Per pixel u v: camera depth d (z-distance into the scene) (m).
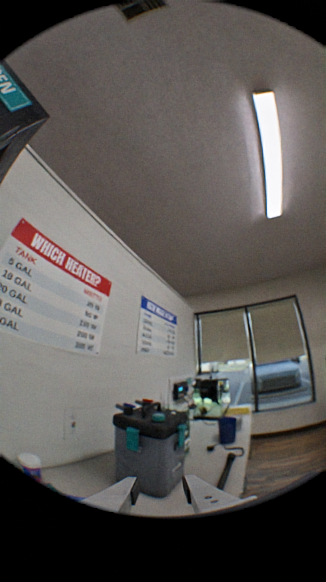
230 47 0.476
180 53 0.547
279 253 2.175
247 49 0.464
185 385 0.909
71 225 0.716
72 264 0.677
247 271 2.604
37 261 0.521
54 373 0.452
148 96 0.793
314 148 0.941
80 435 0.398
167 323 1.387
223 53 0.521
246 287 2.967
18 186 0.470
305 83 0.543
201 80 0.695
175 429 0.385
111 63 0.575
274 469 0.654
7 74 0.101
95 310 0.736
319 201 1.372
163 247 2.124
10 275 0.411
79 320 0.637
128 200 1.524
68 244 0.682
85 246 0.778
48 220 0.599
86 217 0.819
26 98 0.169
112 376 0.699
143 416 0.414
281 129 0.891
